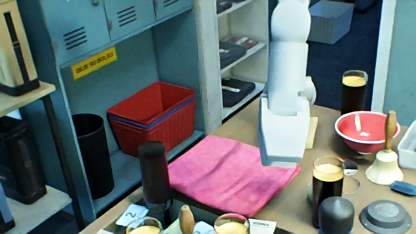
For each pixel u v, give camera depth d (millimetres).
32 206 2383
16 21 1932
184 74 3004
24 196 2361
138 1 2399
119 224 1124
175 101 3101
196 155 1296
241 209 1113
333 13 4622
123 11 2341
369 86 3721
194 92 2974
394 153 1198
